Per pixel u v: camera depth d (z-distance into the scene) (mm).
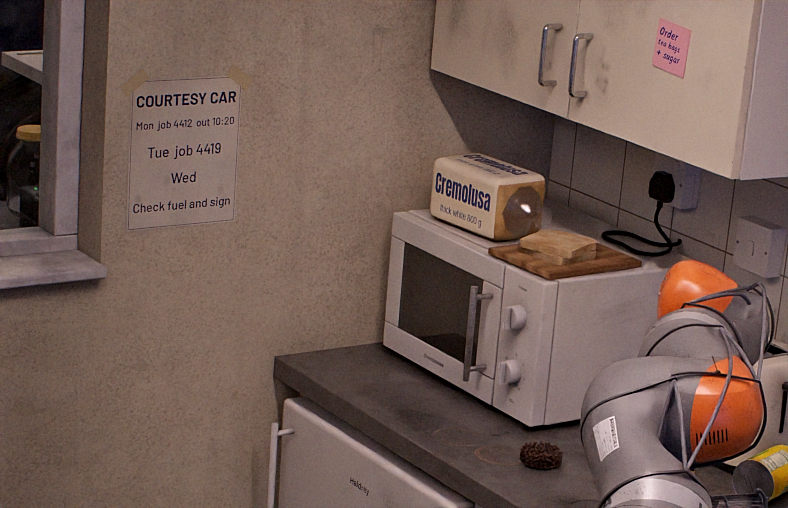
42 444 3460
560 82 3382
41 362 3406
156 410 3582
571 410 3495
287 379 3671
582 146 3863
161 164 3419
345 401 3523
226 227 3545
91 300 3426
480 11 3529
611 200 3817
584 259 3468
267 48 3473
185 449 3648
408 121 3709
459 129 3786
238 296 3609
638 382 2543
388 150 3703
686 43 3122
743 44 3026
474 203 3564
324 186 3643
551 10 3374
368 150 3676
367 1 3566
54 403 3448
